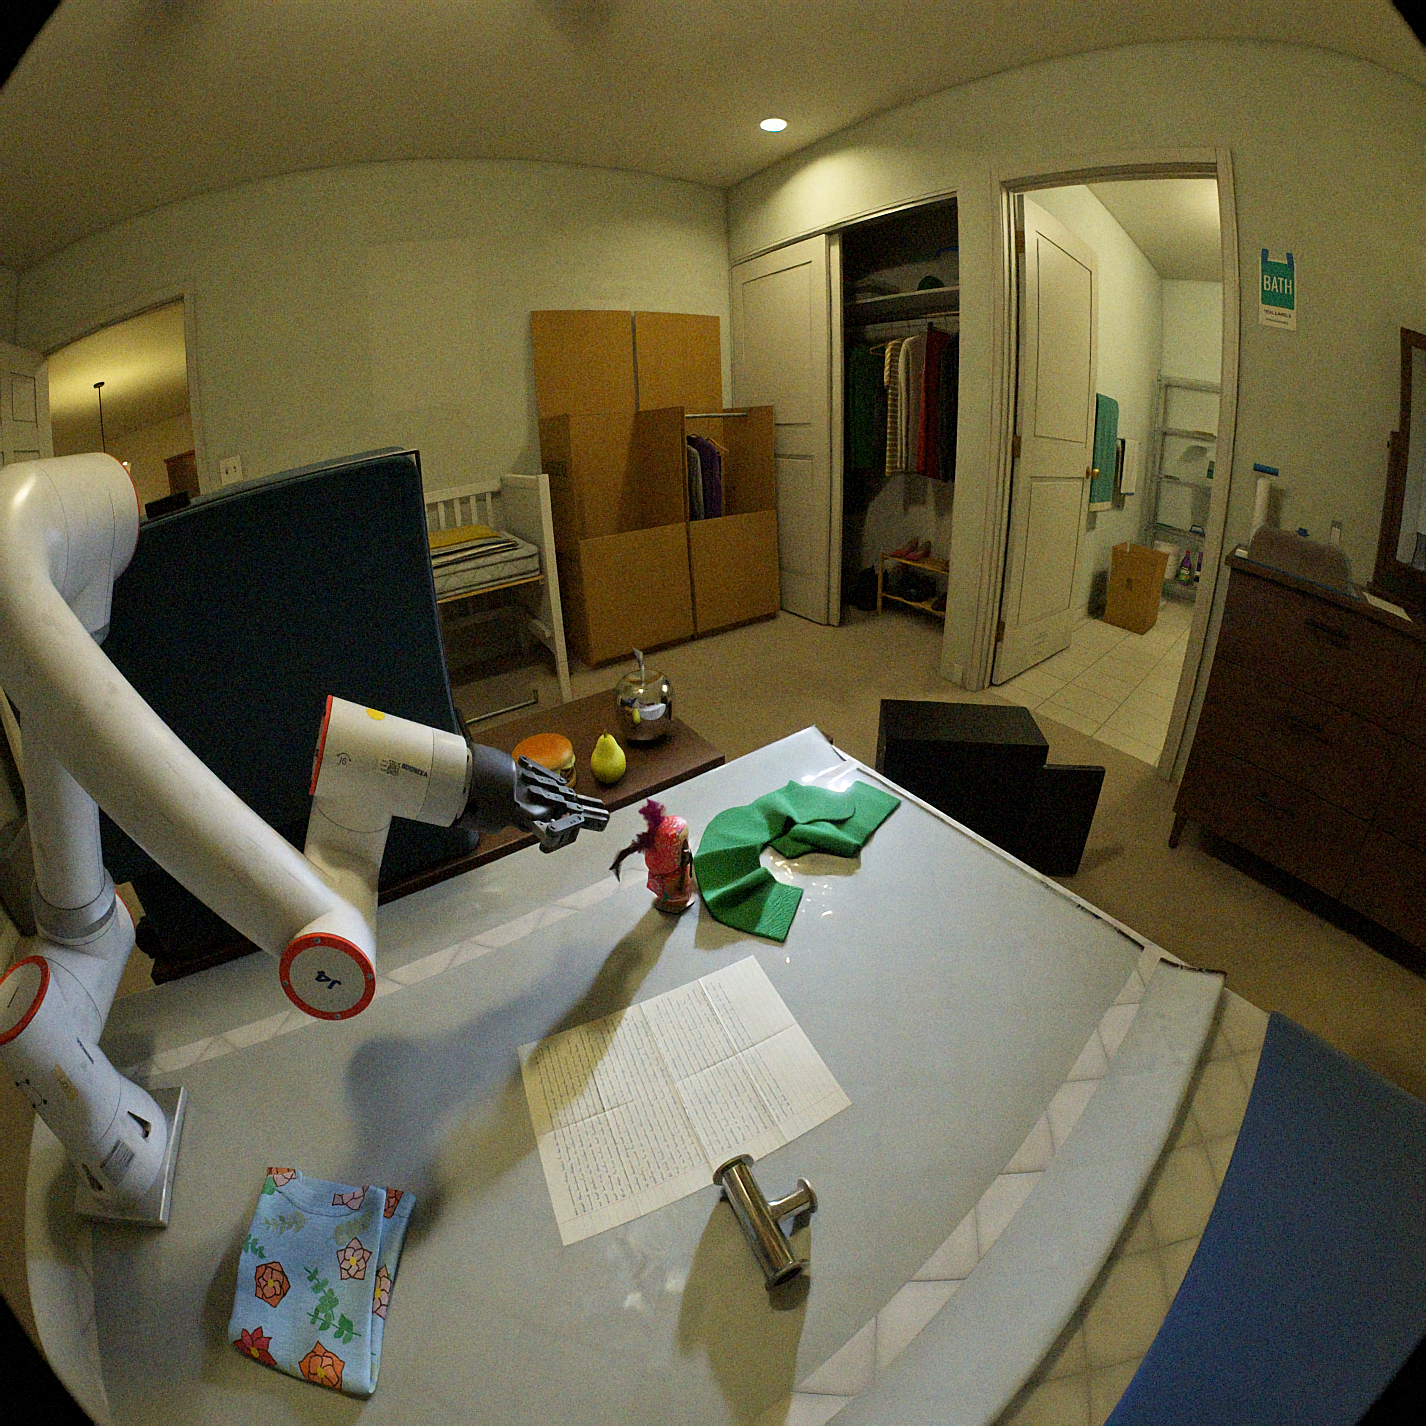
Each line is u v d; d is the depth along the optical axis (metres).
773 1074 0.510
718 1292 0.332
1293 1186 0.259
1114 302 2.791
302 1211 0.325
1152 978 0.536
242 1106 0.401
